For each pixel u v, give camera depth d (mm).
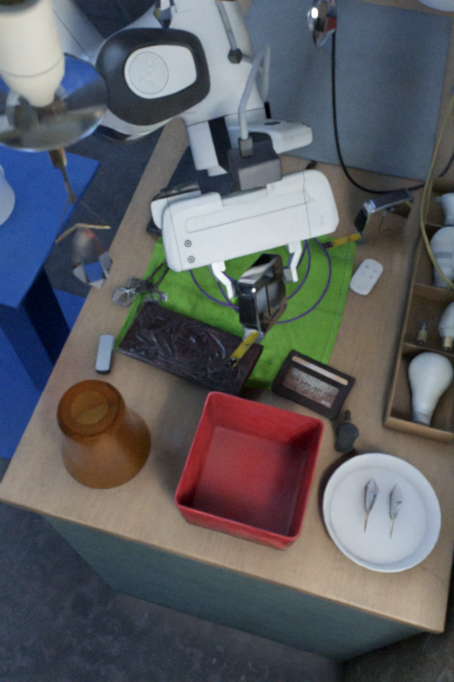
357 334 982
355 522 846
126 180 2169
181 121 1188
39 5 251
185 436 902
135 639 1512
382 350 969
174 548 832
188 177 1107
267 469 878
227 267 1037
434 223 1079
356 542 834
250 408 833
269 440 894
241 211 733
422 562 827
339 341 976
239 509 853
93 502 858
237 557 827
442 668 796
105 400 927
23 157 1245
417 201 1105
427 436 896
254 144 629
